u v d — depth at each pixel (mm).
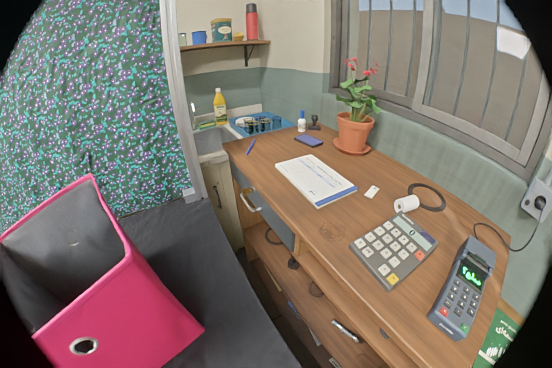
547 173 176
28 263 170
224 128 1205
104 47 324
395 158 652
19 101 221
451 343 161
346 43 727
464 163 419
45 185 364
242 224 1042
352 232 393
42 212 205
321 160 647
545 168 181
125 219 561
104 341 126
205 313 341
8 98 191
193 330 275
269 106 1363
